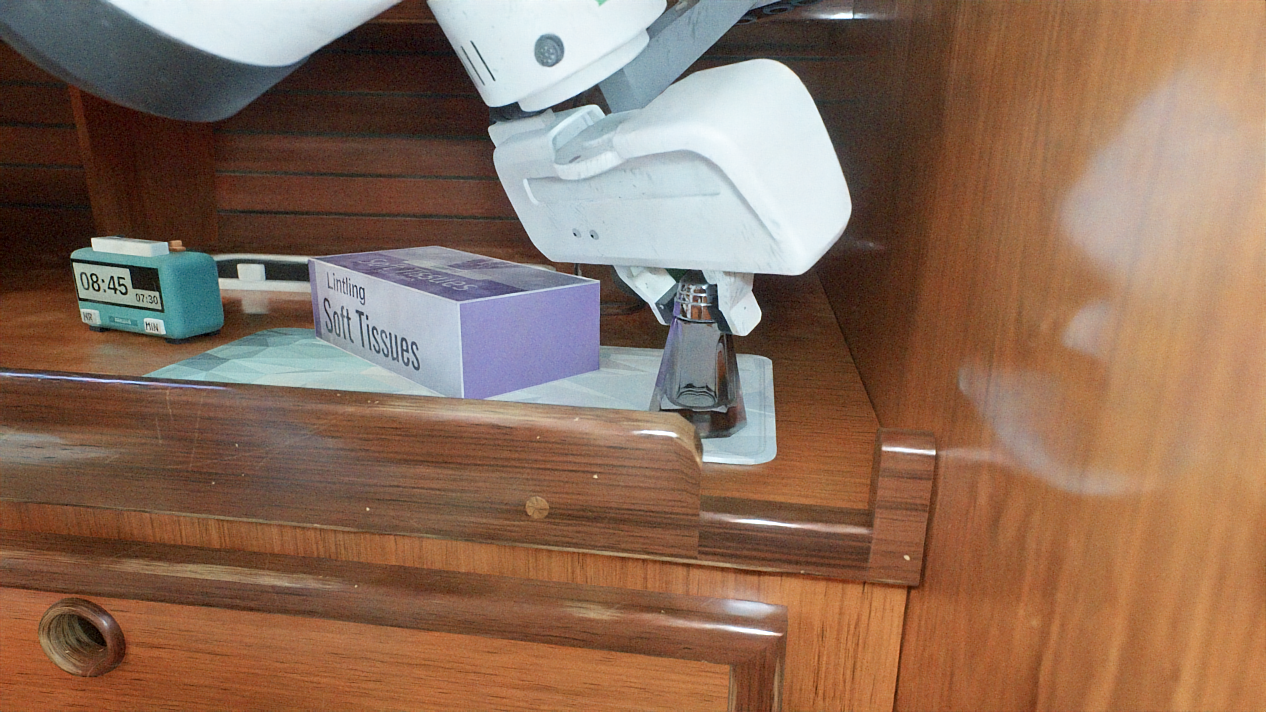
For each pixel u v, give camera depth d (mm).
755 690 340
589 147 345
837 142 771
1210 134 134
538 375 468
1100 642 162
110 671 403
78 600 393
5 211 1075
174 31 216
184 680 399
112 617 394
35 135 1059
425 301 443
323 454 343
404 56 1022
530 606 347
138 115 921
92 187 872
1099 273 172
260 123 1043
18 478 373
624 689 359
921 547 311
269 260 904
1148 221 152
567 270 894
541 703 368
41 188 1069
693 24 356
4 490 376
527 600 348
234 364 505
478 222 1052
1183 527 134
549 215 409
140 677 403
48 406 359
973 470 254
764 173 278
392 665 376
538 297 456
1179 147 143
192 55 223
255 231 1066
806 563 321
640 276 413
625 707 361
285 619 378
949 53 325
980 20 281
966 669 251
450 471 336
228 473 354
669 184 324
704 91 296
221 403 345
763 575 346
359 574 366
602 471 324
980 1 283
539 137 371
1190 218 138
